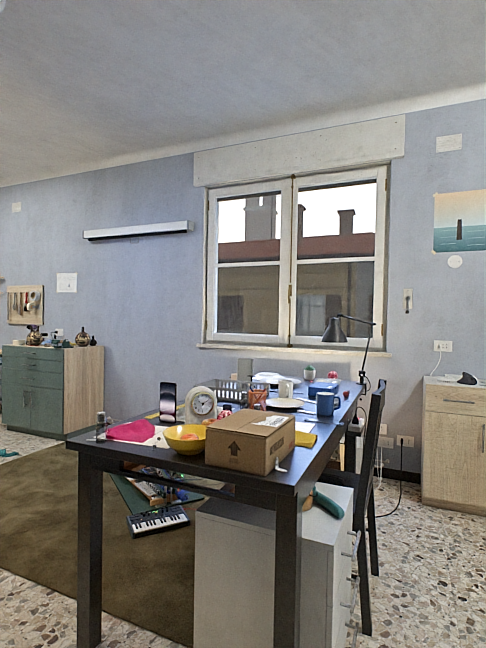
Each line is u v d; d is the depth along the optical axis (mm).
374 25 2079
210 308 3530
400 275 2848
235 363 3403
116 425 1478
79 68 2486
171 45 2260
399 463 2866
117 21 2083
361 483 1449
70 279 4195
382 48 2253
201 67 2454
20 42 2258
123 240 3893
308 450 1236
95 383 3897
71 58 2390
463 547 2024
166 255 3685
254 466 1036
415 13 1993
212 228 3511
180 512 2230
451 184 2706
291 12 2001
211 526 1231
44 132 3368
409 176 2815
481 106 2628
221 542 1217
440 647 1400
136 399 3851
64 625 1469
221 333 3499
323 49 2271
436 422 2394
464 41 2185
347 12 1994
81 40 2232
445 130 2717
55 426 3570
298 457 1172
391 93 2698
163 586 1675
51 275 4313
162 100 2837
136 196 3821
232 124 3170
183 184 3598
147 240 3773
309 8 1973
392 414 2882
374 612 1562
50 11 2023
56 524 2154
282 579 1041
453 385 2370
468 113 2659
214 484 2701
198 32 2153
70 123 3202
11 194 4565
